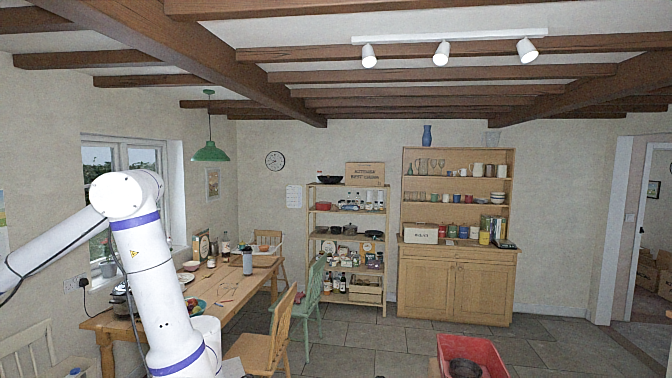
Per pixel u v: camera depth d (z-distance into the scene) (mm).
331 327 3293
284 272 3874
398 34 1244
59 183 1828
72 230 909
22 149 1636
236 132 3982
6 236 1575
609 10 1022
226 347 2923
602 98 1722
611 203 3274
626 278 3470
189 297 2278
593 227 3463
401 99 2551
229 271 2838
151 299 841
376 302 3546
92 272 2230
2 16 1071
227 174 3789
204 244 3057
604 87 1642
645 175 3314
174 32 1027
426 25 1161
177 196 2997
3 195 1557
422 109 2962
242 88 1616
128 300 832
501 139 3507
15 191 1611
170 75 1923
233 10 940
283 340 2224
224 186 3728
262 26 1195
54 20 1042
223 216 3728
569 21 1108
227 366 1322
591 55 1462
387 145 3709
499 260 3224
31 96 1669
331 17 1108
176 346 877
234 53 1433
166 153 2945
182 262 2987
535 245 3579
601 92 1664
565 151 3420
